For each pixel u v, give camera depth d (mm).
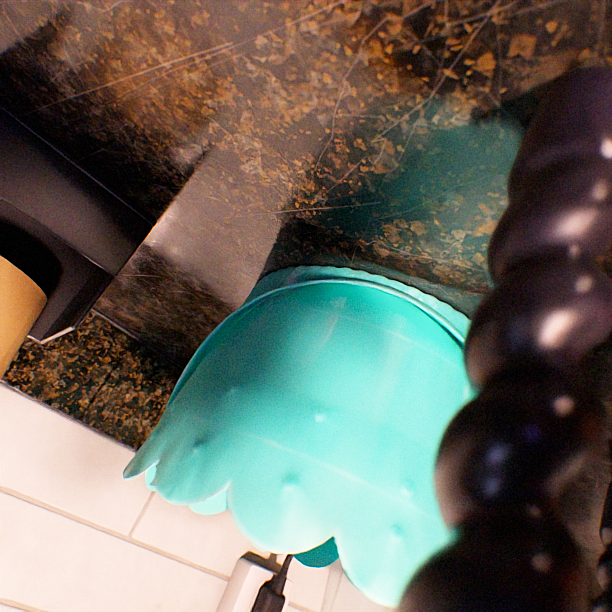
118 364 467
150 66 163
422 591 58
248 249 242
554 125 97
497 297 79
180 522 495
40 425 428
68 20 160
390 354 192
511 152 135
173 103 174
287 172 181
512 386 68
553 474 63
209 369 215
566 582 55
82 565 432
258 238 229
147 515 475
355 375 184
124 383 467
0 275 220
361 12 119
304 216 200
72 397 436
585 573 58
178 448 183
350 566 149
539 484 63
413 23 116
